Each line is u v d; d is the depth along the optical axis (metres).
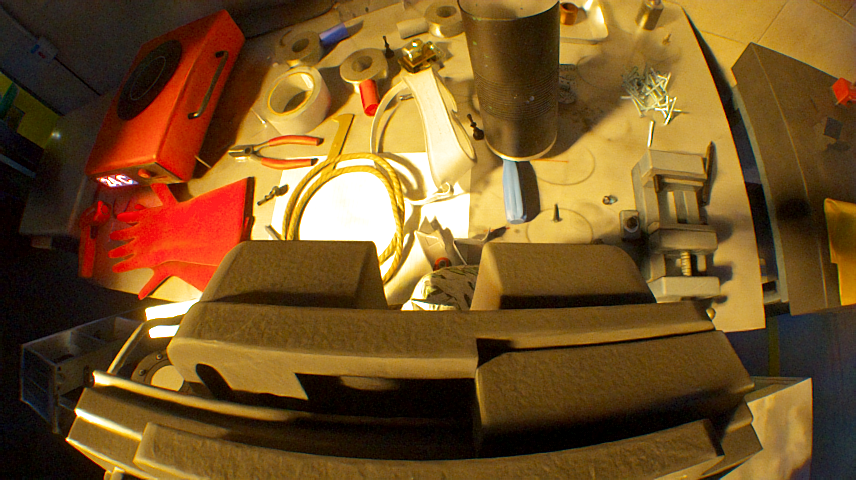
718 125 0.469
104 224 0.499
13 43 0.375
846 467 0.865
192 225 0.460
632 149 0.464
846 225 0.380
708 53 0.662
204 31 0.472
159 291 0.455
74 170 0.602
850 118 0.464
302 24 0.589
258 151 0.507
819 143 0.449
